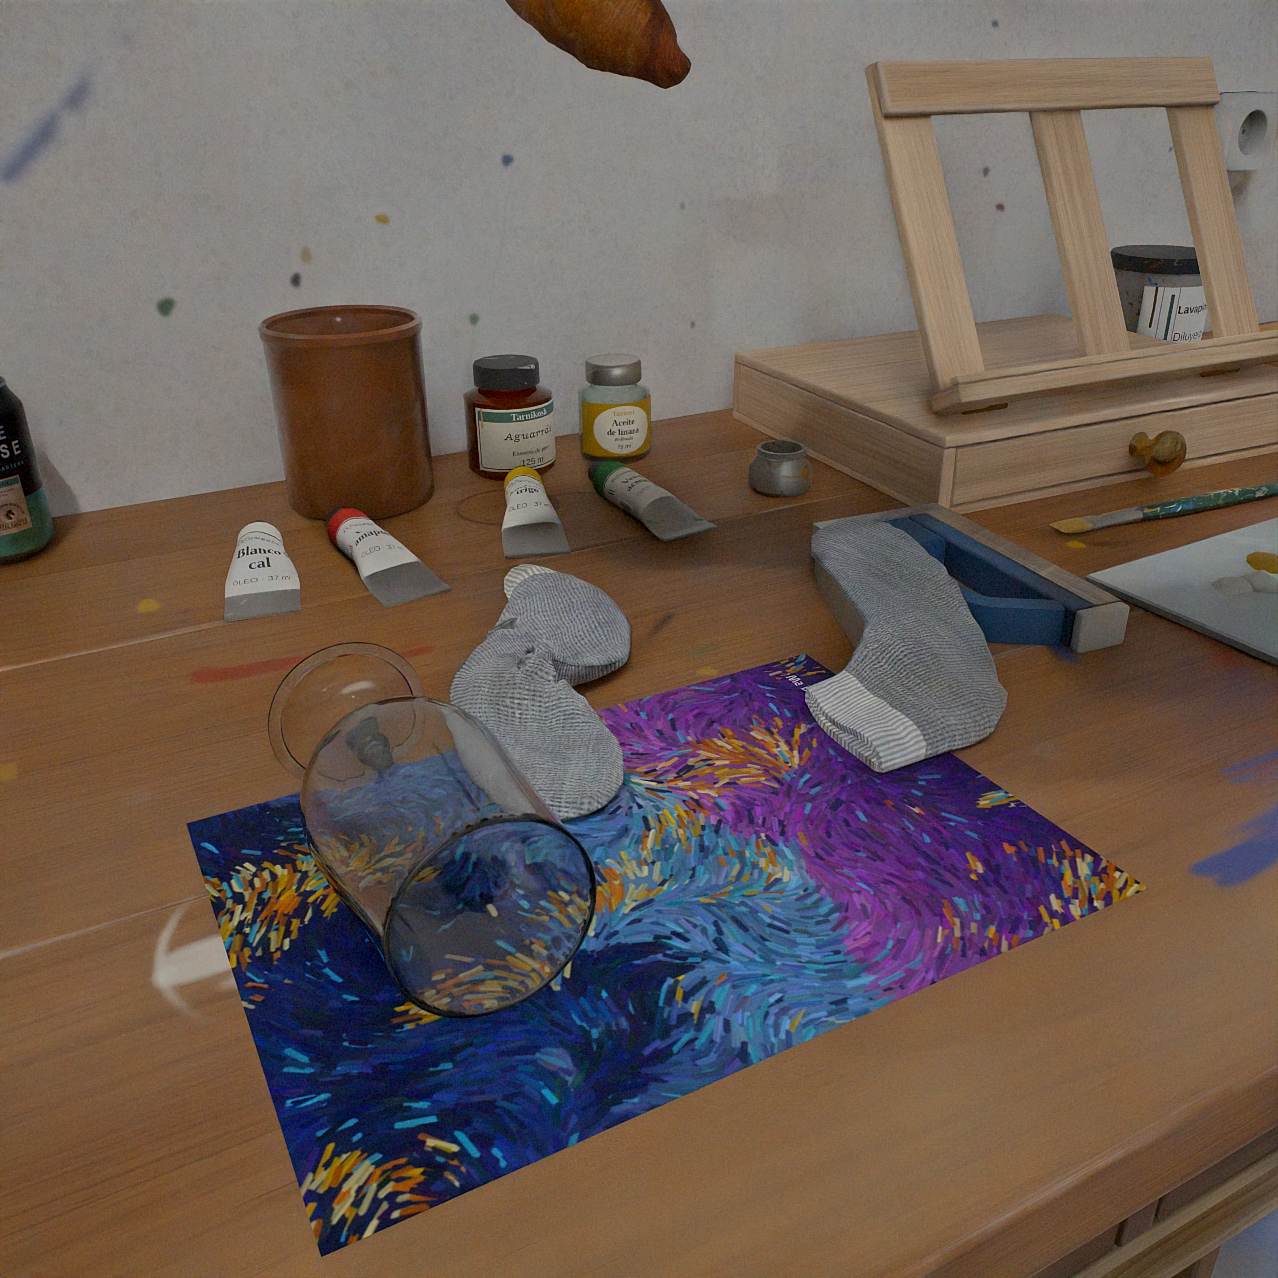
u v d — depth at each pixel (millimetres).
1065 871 422
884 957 383
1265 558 658
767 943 390
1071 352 927
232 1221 299
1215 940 390
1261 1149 484
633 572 676
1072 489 790
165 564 694
